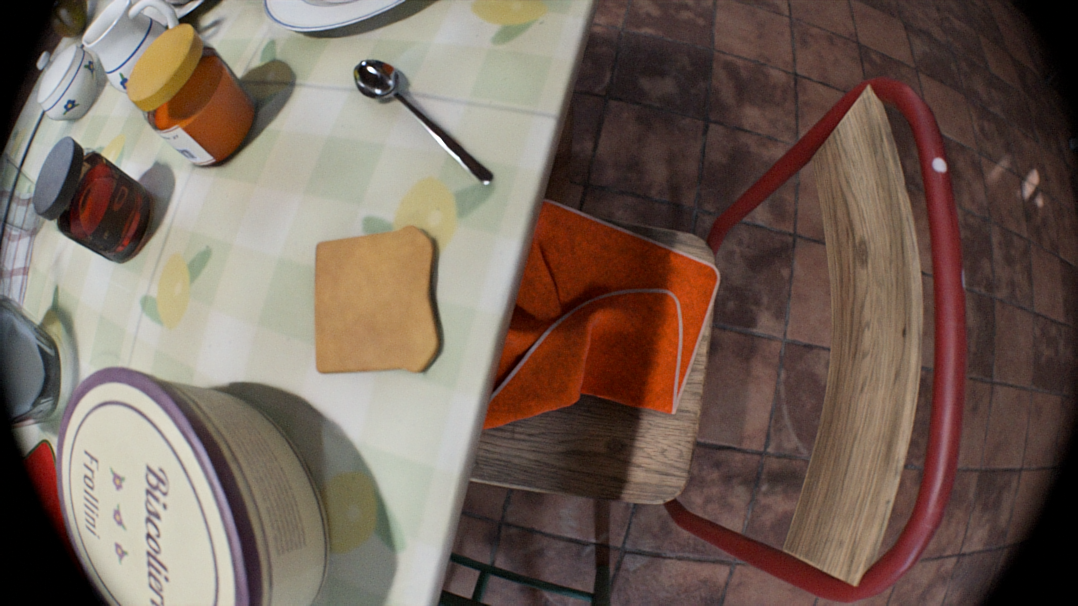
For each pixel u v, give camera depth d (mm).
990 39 1333
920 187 1126
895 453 229
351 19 331
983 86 1245
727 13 1307
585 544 922
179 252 303
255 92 341
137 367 278
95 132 351
